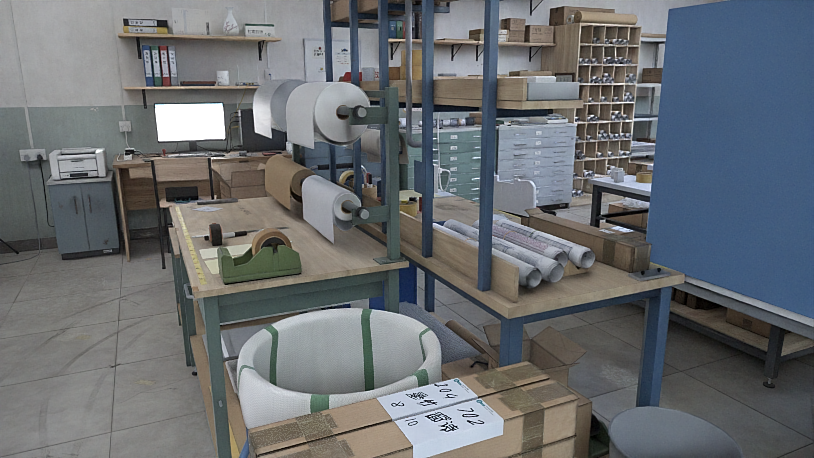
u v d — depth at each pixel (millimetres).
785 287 1479
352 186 2517
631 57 6251
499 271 1405
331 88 1645
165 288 3805
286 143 4732
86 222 4407
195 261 1700
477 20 5937
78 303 3550
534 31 5971
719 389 2517
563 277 1544
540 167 6384
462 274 1573
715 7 1575
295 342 1430
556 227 1823
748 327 2722
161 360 2809
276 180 2350
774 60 1445
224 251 1520
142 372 2692
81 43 4531
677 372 2669
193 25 4694
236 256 1749
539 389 1037
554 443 1008
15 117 4454
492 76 1318
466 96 1459
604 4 6567
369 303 2907
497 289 1422
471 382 1063
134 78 4738
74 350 2920
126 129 4746
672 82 1727
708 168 1646
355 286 1712
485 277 1434
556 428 1002
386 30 1849
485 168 1366
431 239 1716
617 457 1386
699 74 1641
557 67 6130
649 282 1518
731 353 2851
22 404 2427
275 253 1536
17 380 2625
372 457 851
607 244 1637
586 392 2498
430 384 1057
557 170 5962
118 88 4705
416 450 882
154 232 5056
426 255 1721
